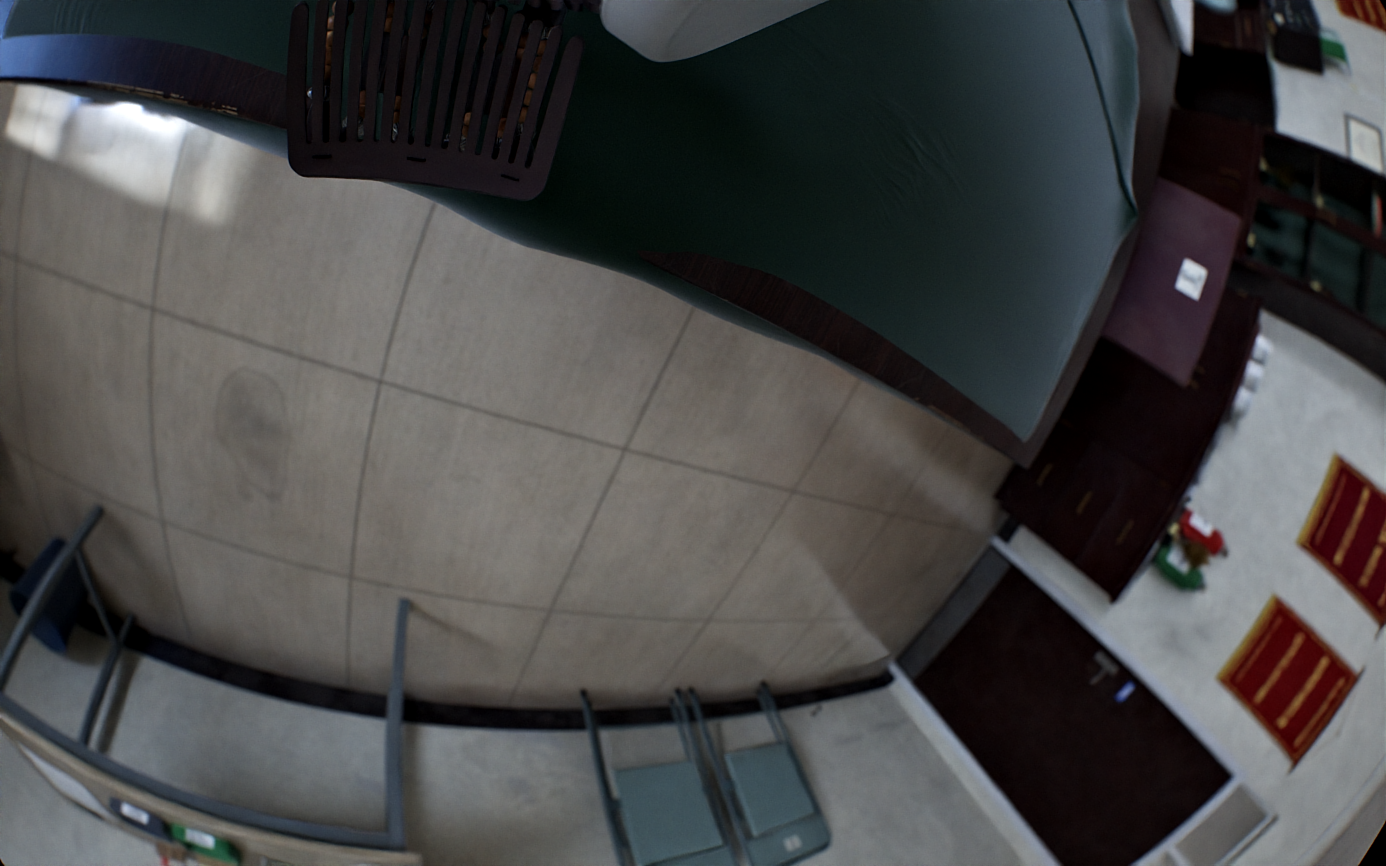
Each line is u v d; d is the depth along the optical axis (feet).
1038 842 4.452
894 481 5.413
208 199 1.827
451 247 2.666
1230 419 4.177
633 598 4.685
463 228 2.642
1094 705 4.935
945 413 1.199
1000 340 1.155
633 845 3.668
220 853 1.133
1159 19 0.835
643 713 5.758
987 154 0.857
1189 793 2.724
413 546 3.503
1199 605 3.990
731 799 4.749
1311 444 2.718
